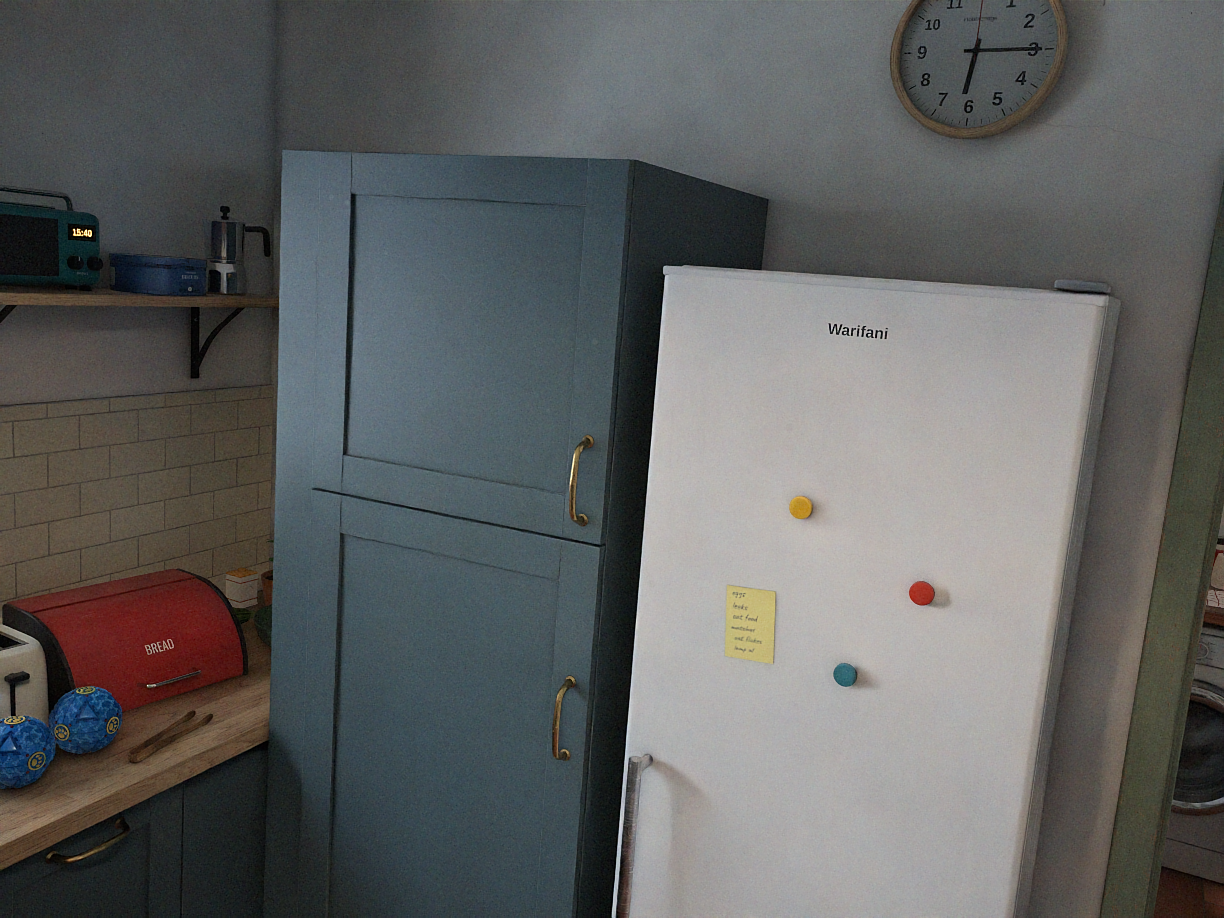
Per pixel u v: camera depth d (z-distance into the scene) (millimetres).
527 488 1746
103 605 2172
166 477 2563
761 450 1549
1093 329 1336
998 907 1476
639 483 1795
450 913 1936
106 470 2412
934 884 1512
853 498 1497
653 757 1692
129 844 1905
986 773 1461
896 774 1517
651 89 2256
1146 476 1923
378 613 1929
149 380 2491
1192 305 1860
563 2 2324
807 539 1534
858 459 1487
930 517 1452
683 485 1612
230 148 2606
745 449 1560
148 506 2528
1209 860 3534
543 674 1784
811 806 1581
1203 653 3442
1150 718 1954
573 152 2356
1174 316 1873
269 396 2825
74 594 2206
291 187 1916
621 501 1741
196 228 2549
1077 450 1362
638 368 1725
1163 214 1863
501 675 1823
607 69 2296
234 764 2097
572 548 1720
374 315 1853
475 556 1808
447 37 2465
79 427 2335
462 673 1860
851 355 1474
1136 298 1896
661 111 2252
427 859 1945
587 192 1632
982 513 1421
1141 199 1875
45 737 1793
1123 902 2014
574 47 2325
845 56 2070
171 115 2444
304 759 2043
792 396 1519
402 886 1980
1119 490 1945
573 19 2318
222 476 2719
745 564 1582
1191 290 1858
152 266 2231
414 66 2515
